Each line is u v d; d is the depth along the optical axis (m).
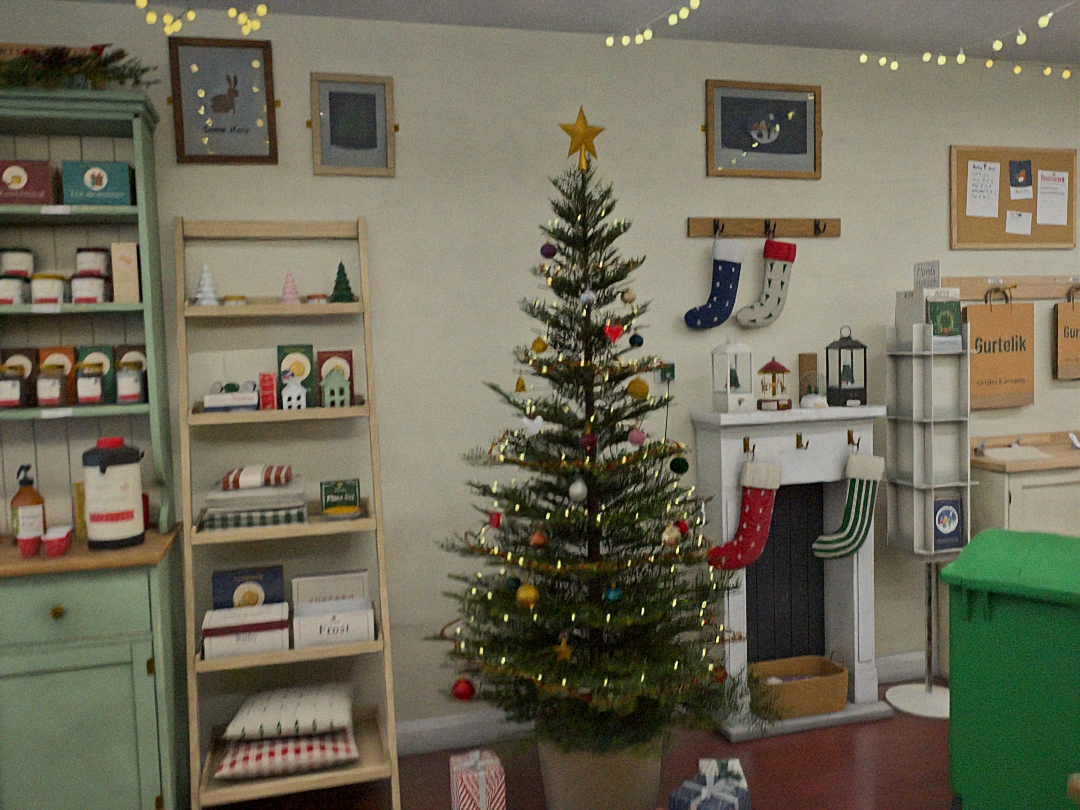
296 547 2.901
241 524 2.623
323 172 2.838
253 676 2.887
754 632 3.326
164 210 2.743
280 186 2.828
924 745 2.968
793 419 3.060
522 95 3.017
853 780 2.750
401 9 2.793
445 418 3.007
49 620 2.285
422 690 3.035
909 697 3.312
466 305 3.005
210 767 2.643
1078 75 3.611
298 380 2.755
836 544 3.131
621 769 2.454
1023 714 2.176
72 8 2.648
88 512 2.401
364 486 2.948
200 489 2.814
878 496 3.469
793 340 3.336
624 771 2.459
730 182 3.235
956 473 3.199
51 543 2.307
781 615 3.353
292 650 2.578
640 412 2.536
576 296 2.540
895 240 3.428
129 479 2.416
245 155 2.775
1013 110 3.538
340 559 2.940
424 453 2.994
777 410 3.068
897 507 3.315
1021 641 2.168
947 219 3.485
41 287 2.465
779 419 3.045
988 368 3.513
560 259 3.082
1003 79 3.518
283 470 2.720
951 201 3.468
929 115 3.438
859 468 3.129
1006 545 2.298
